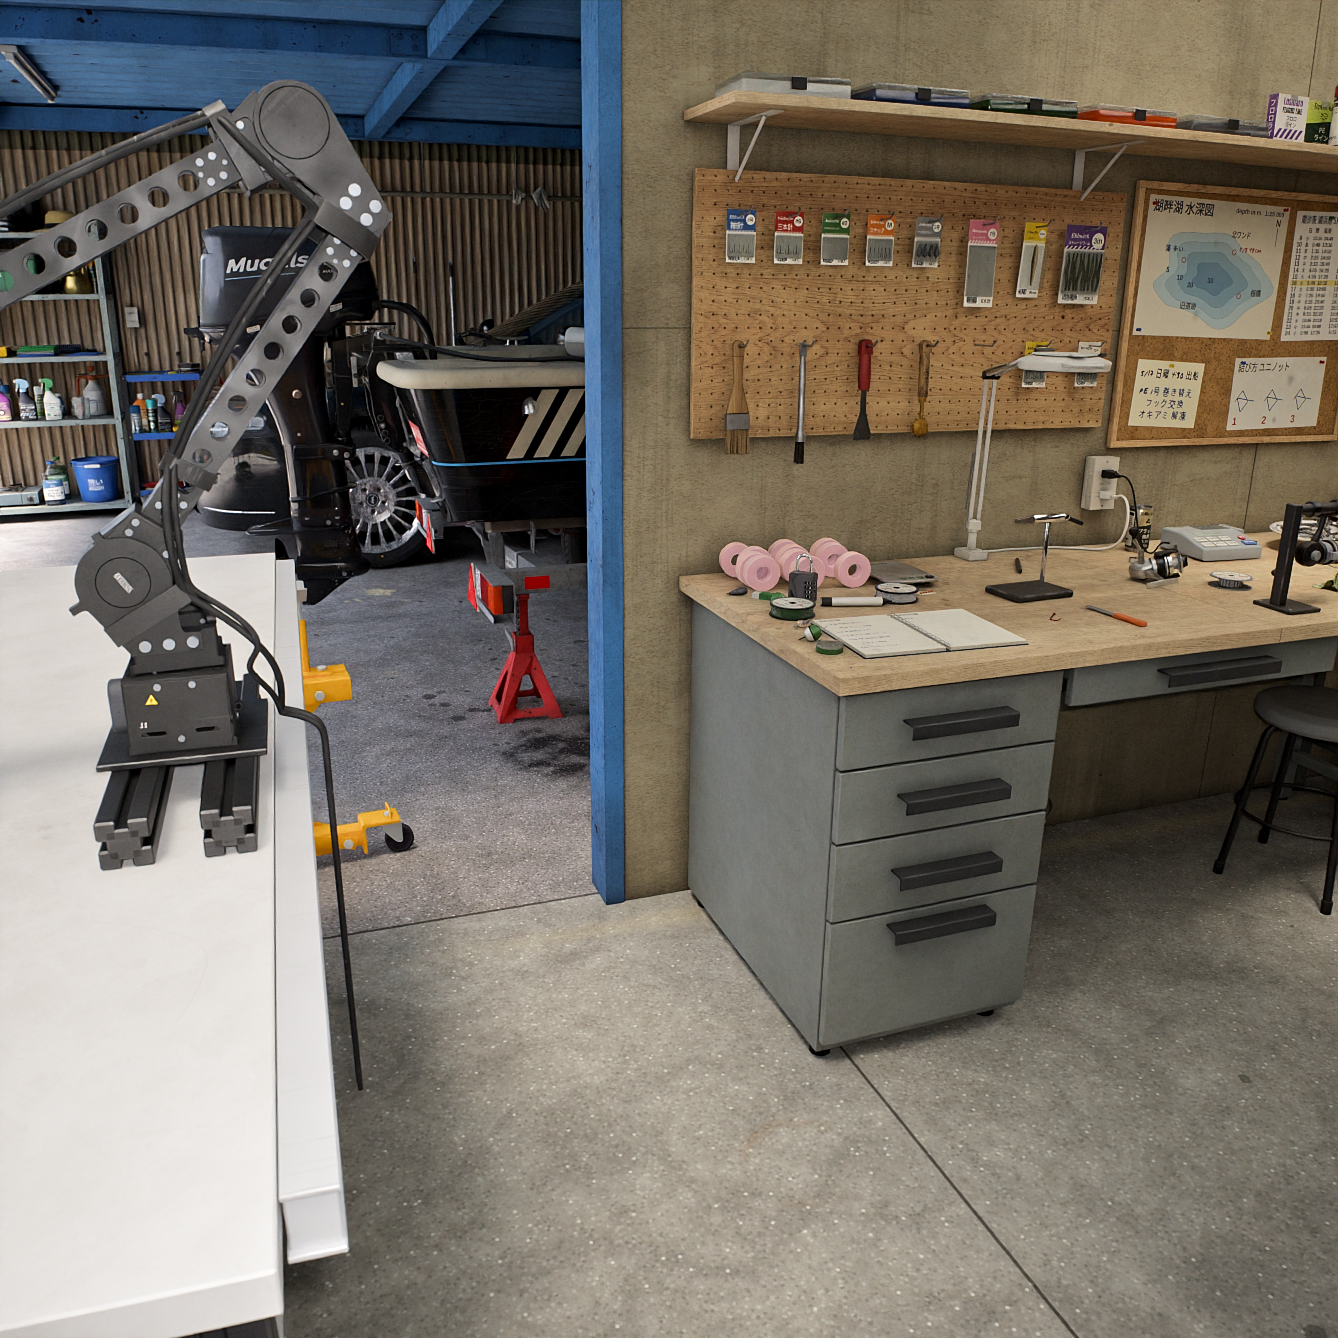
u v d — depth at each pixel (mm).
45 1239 518
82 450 7078
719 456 2289
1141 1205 1671
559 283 7797
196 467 937
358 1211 1654
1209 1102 1890
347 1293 1513
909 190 2230
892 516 2469
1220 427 2691
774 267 2184
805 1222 1644
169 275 6951
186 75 5563
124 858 862
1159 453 2668
